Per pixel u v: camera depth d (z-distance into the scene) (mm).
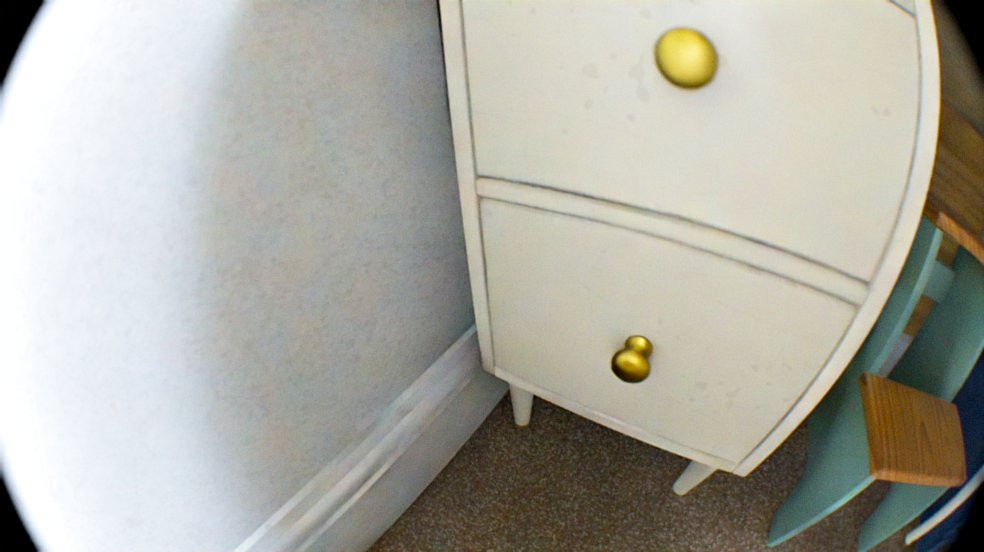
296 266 205
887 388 166
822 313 136
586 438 453
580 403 317
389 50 206
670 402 247
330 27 160
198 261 143
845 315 124
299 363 225
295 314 214
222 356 168
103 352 89
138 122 85
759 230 146
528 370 337
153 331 122
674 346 219
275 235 185
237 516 180
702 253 176
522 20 159
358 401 290
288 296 205
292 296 208
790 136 111
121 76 63
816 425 279
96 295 84
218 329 163
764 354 175
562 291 256
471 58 192
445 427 400
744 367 189
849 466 168
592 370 282
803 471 312
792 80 95
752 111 118
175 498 129
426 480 398
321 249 219
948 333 124
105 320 91
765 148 123
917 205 65
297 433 233
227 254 159
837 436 218
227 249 158
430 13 219
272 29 130
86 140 58
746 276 163
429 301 341
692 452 259
